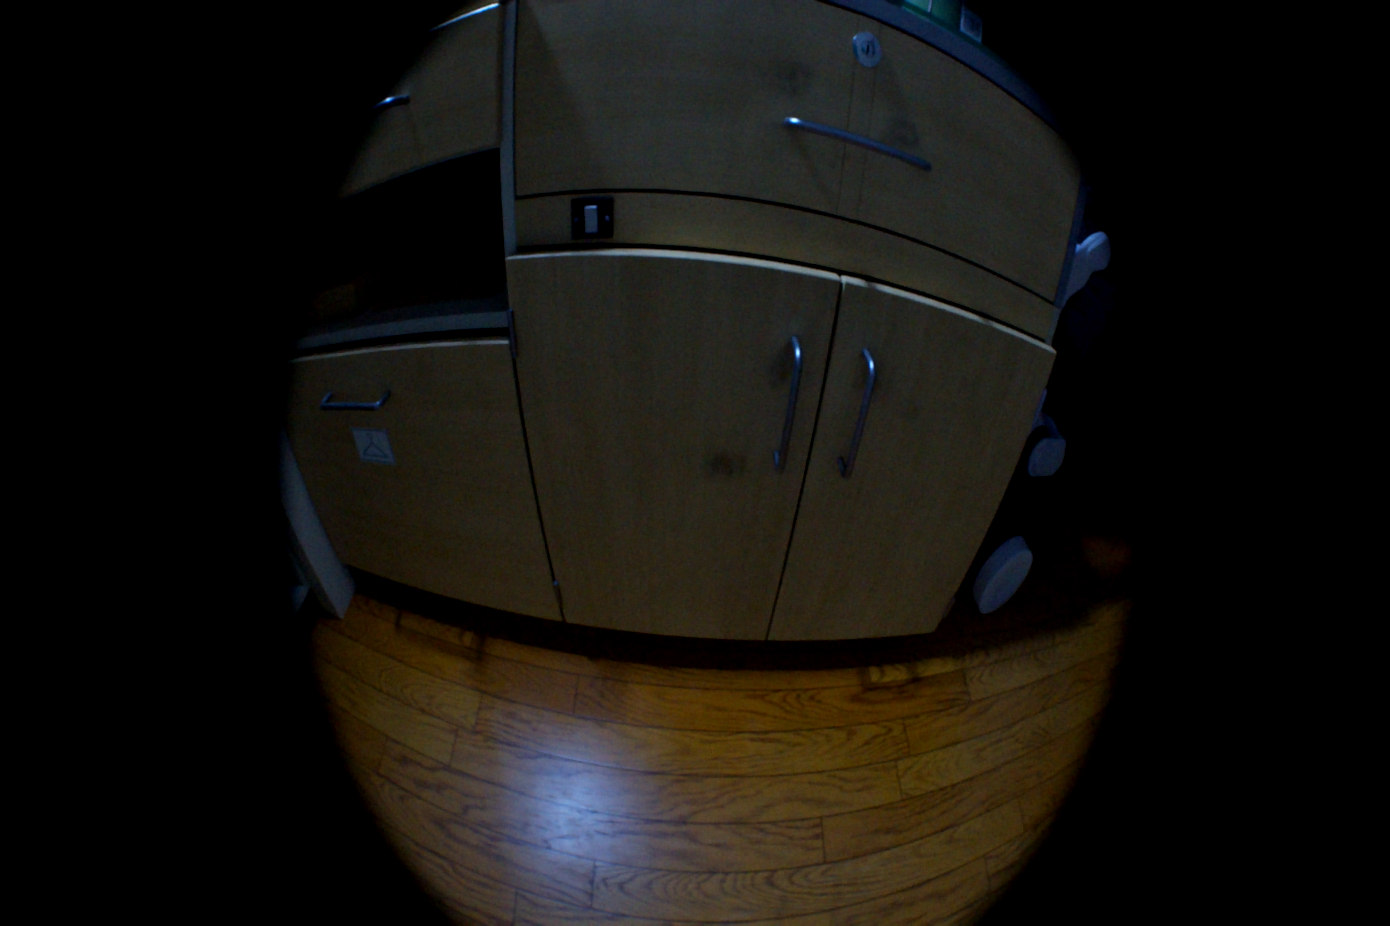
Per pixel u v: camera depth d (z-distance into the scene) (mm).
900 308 438
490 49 276
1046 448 914
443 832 484
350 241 622
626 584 672
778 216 410
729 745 705
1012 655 835
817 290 432
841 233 416
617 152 371
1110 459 1663
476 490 572
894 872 529
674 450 539
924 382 486
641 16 294
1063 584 999
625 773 647
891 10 277
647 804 614
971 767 652
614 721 712
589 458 544
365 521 615
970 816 579
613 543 624
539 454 539
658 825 591
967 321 439
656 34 306
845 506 590
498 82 303
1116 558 1088
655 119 355
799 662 835
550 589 685
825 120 353
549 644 798
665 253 415
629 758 667
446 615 788
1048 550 970
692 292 434
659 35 307
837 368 480
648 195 397
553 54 306
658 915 482
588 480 562
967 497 587
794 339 453
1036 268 408
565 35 296
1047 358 454
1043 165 333
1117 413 2277
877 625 749
